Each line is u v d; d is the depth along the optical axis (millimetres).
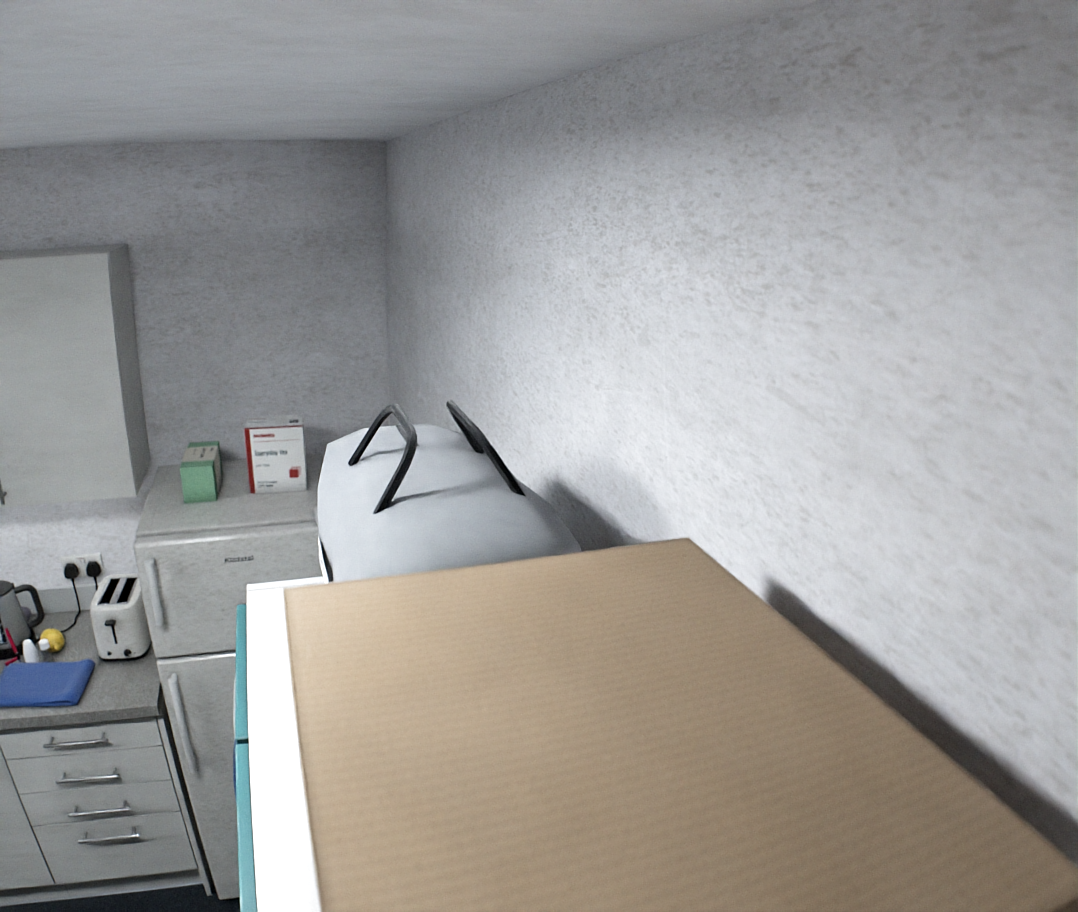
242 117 1496
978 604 422
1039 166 355
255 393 2469
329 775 343
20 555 2349
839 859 299
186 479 2078
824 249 531
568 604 508
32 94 960
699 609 505
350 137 2170
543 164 1053
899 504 483
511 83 1032
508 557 620
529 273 1146
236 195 2247
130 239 2176
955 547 438
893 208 462
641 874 294
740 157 616
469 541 629
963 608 433
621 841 312
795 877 291
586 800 336
